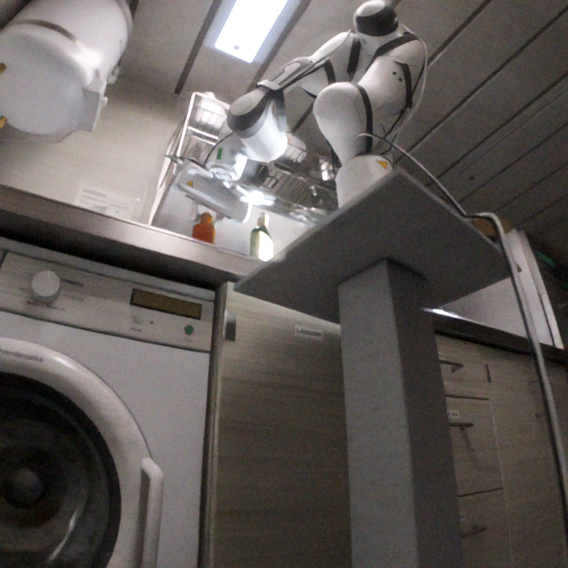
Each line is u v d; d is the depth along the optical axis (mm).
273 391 653
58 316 549
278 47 1519
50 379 472
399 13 1347
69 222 568
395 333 478
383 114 795
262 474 575
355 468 457
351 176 649
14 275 536
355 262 544
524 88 1602
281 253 531
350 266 554
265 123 814
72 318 559
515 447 934
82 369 506
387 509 399
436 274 574
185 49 1496
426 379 479
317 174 1703
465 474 794
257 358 666
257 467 576
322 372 722
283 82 805
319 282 596
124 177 1370
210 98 1353
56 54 875
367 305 533
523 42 1395
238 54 1508
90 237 588
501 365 1060
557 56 1426
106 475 471
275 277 582
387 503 402
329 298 645
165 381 598
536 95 1628
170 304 656
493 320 1705
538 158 1998
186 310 667
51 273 552
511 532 789
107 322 587
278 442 614
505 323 1642
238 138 903
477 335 1011
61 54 884
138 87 1610
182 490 533
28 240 591
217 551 486
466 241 495
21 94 930
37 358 469
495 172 2125
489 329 1060
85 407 482
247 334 677
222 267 682
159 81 1630
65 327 551
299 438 636
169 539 490
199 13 1355
